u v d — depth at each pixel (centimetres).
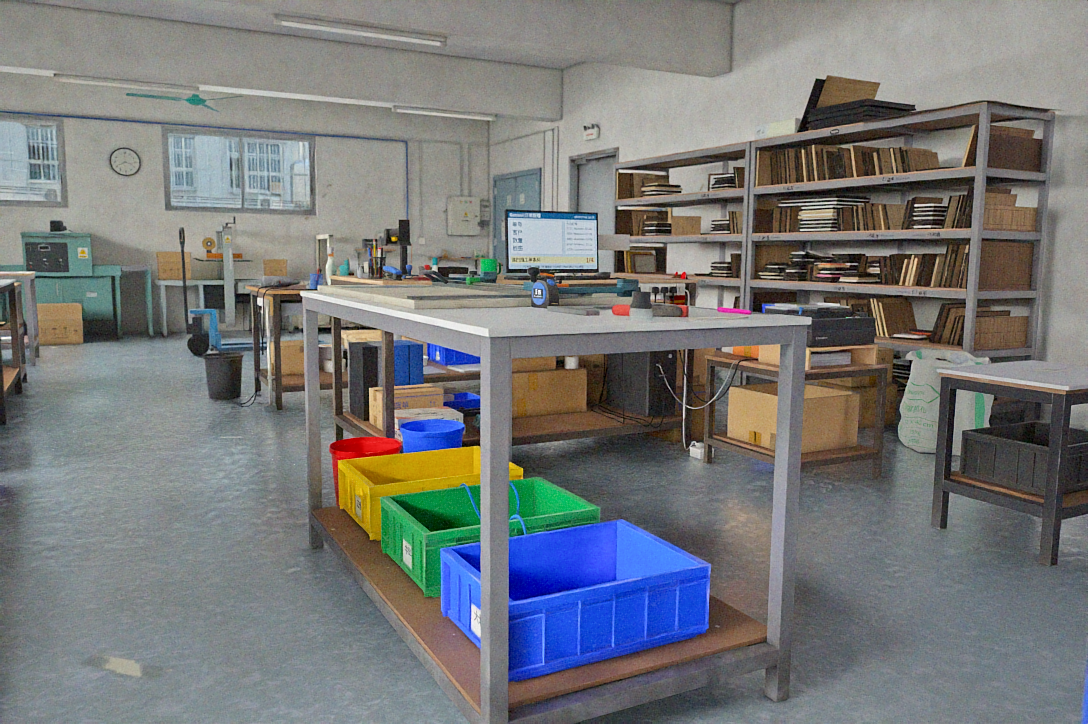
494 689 154.8
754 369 373.2
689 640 188.6
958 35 548.5
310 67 868.9
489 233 1210.9
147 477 372.0
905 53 584.5
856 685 197.6
